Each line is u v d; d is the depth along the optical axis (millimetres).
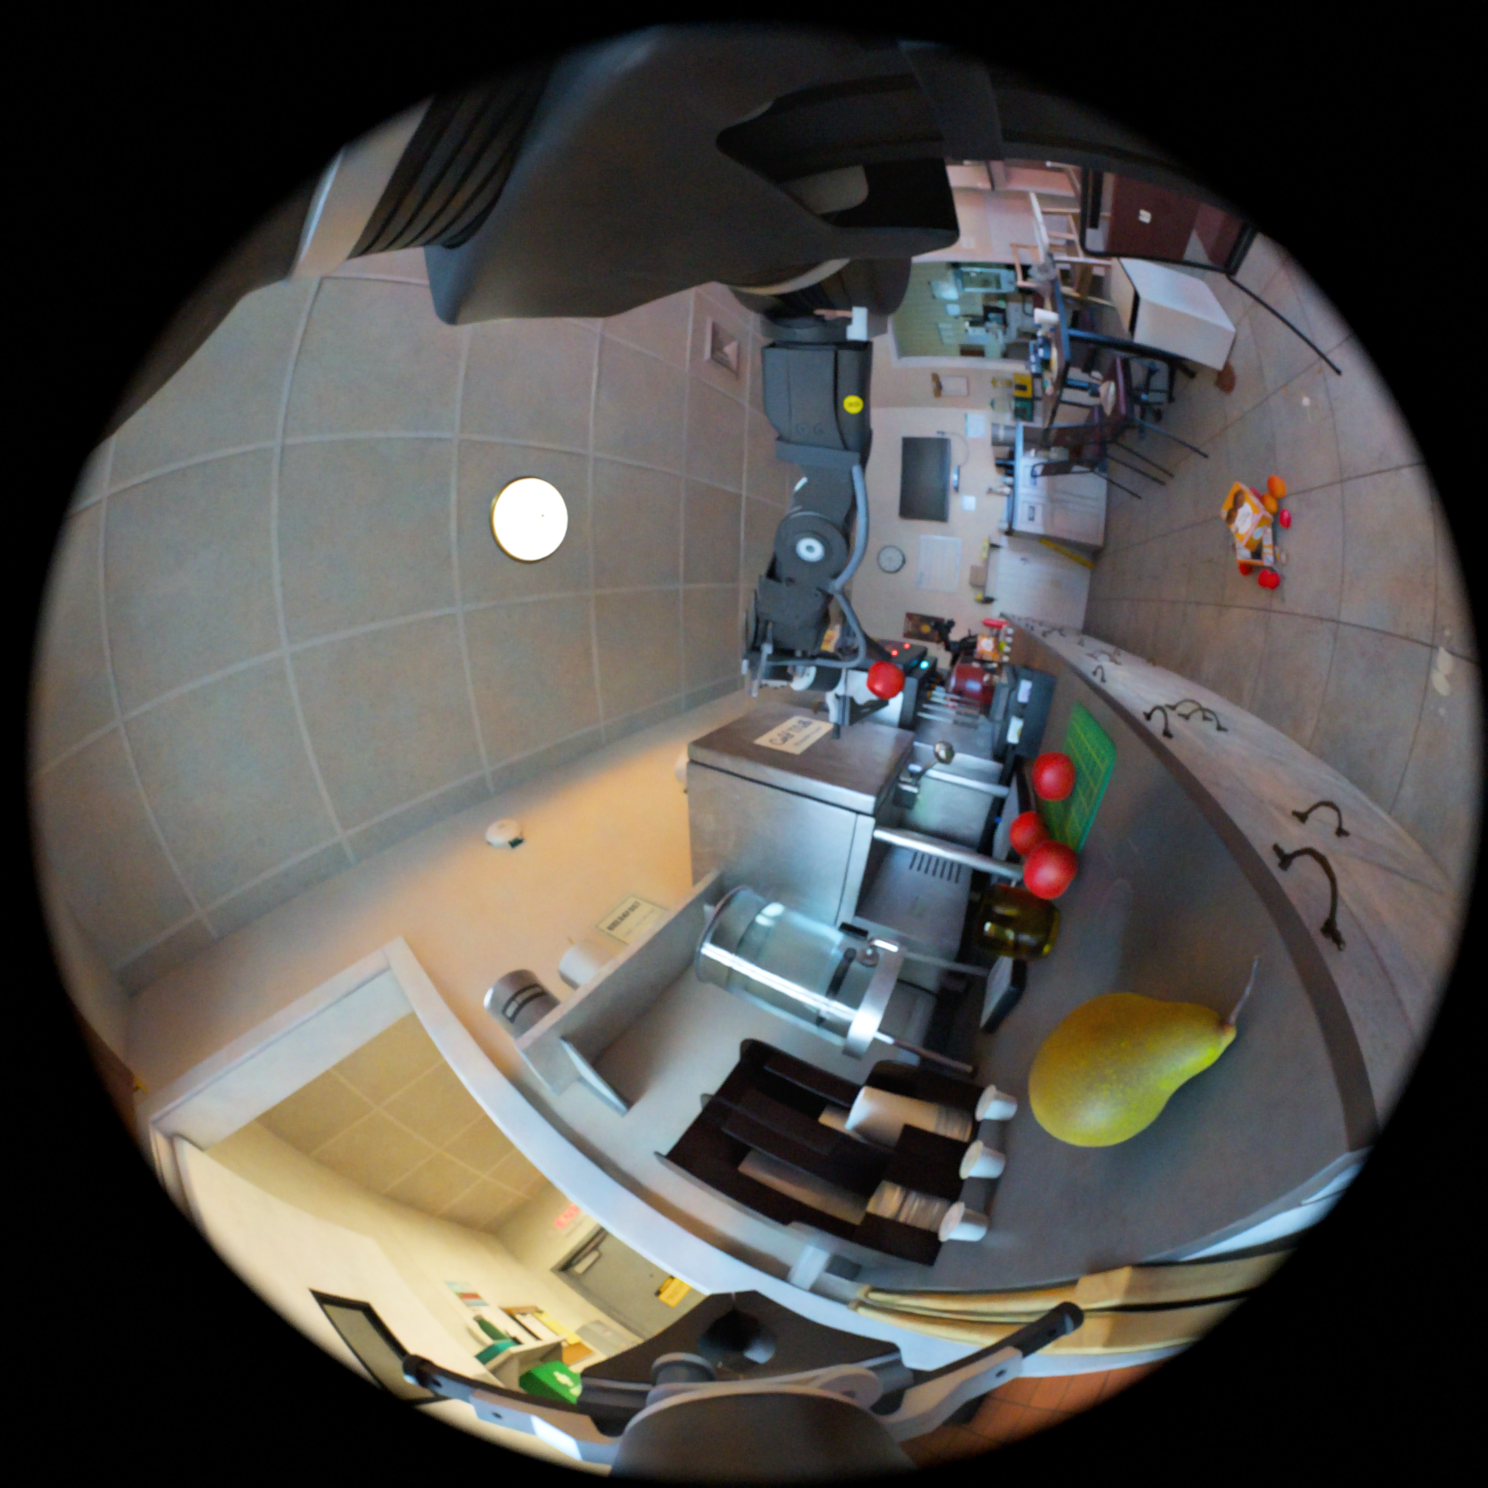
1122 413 1038
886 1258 195
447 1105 1287
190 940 385
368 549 822
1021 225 1077
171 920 330
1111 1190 82
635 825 1356
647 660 2061
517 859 1138
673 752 1911
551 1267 1302
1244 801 223
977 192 951
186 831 422
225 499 356
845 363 176
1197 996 109
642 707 2112
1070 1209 97
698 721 2306
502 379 942
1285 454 352
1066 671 602
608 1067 611
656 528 1852
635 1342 807
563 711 1684
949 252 1641
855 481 230
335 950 672
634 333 1277
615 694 1929
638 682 2045
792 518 278
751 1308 62
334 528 701
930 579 4040
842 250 77
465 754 1318
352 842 963
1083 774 411
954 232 56
